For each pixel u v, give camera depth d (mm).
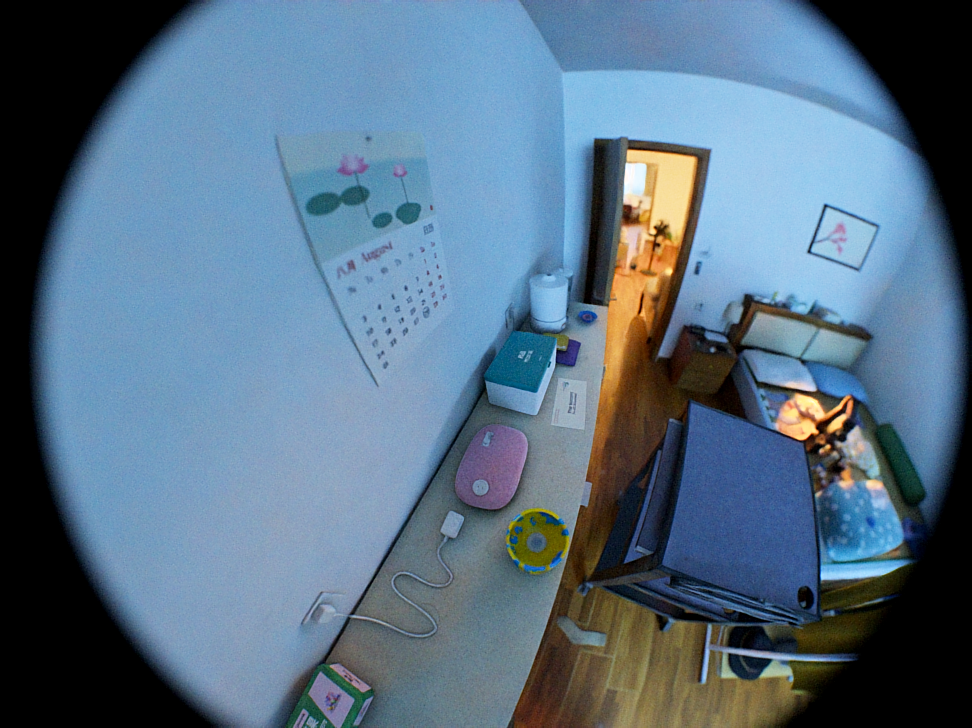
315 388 323
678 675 611
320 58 175
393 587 439
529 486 638
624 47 803
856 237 889
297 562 285
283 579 255
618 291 3834
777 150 953
